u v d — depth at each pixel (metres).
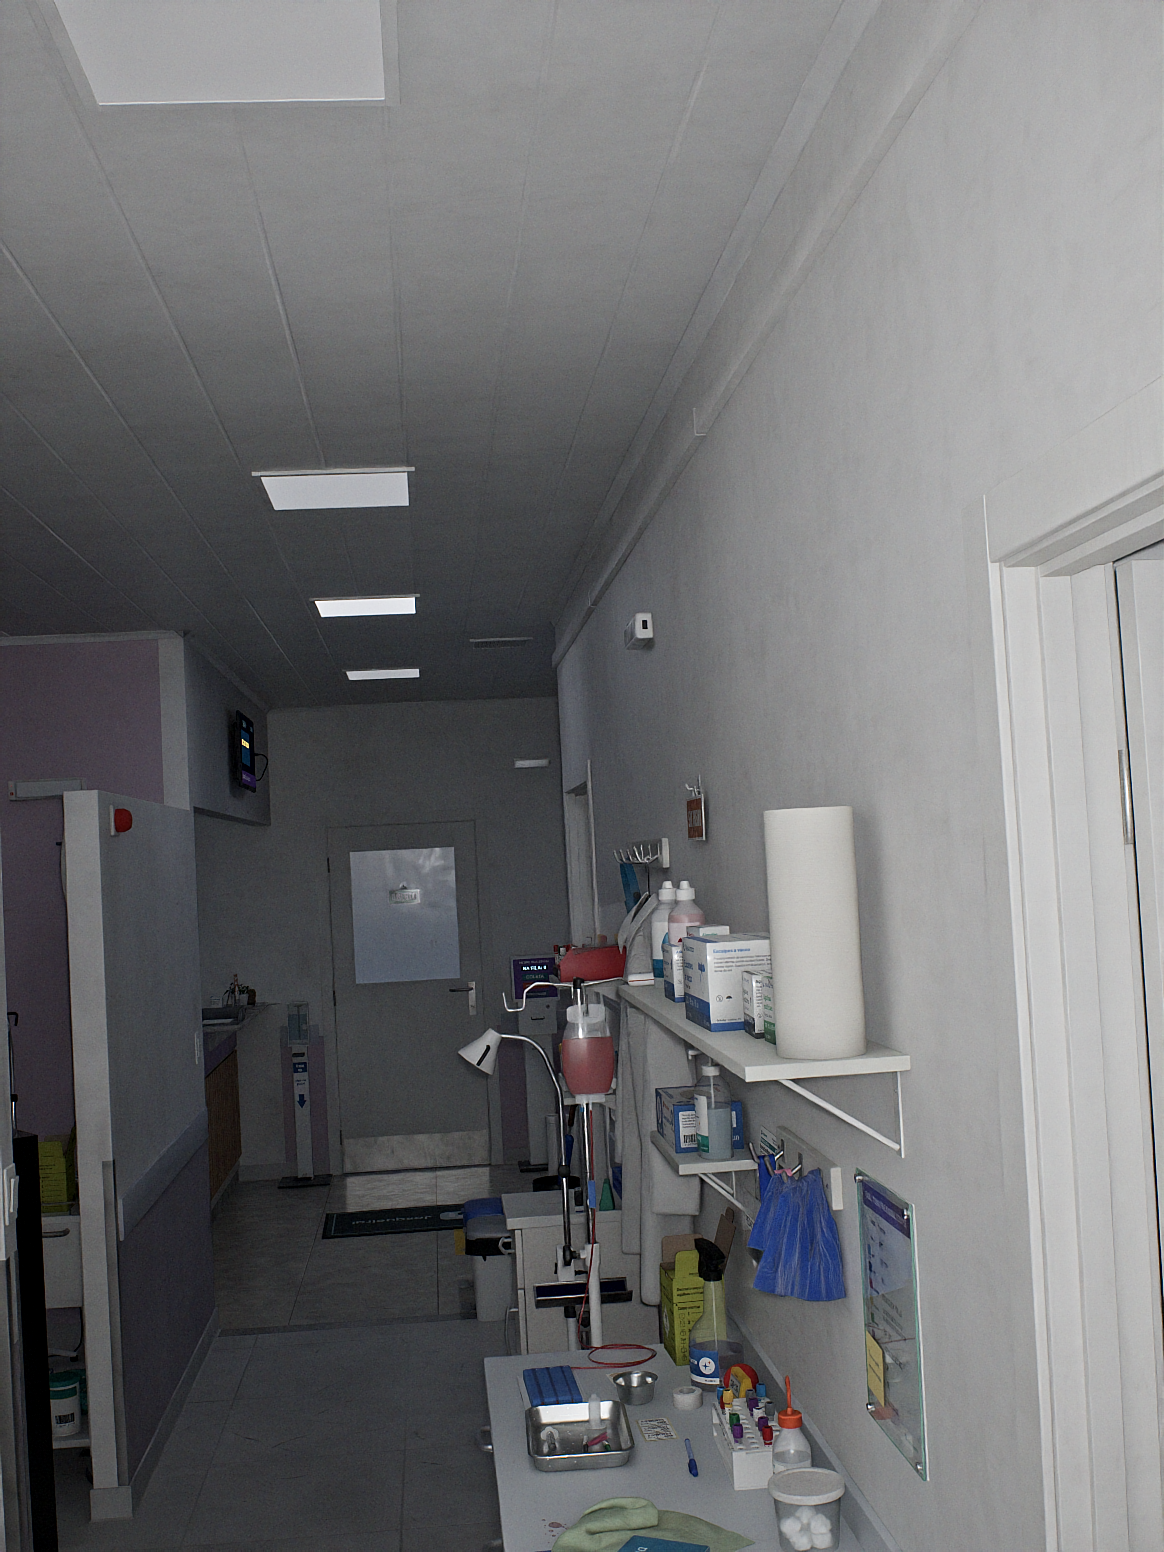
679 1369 2.919
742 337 2.515
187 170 2.178
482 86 1.986
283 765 9.462
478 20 1.826
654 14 1.832
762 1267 2.231
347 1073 9.389
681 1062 3.438
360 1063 9.400
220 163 2.162
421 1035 9.443
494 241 2.497
